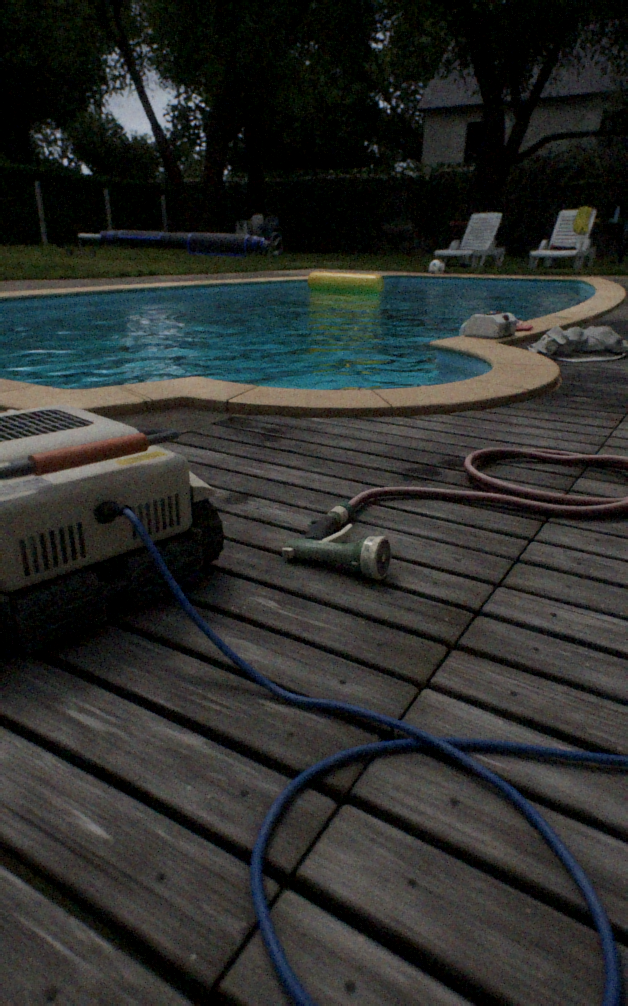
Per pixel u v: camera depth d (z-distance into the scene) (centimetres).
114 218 2266.5
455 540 117.4
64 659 83.3
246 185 2169.9
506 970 49.6
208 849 58.1
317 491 140.9
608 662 84.7
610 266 1115.3
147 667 81.7
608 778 66.7
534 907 54.1
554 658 85.1
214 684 78.7
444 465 156.9
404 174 1909.2
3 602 79.0
